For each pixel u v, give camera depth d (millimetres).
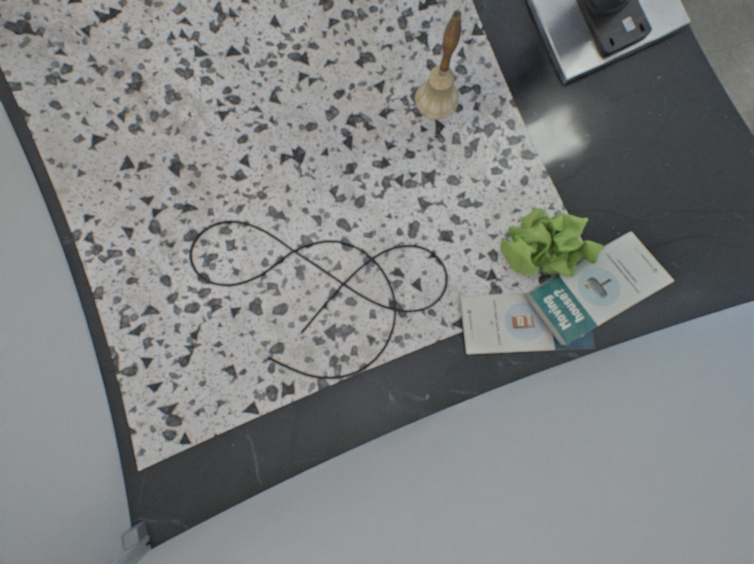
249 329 580
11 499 432
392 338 575
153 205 614
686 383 376
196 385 568
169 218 611
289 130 634
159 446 555
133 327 583
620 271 573
